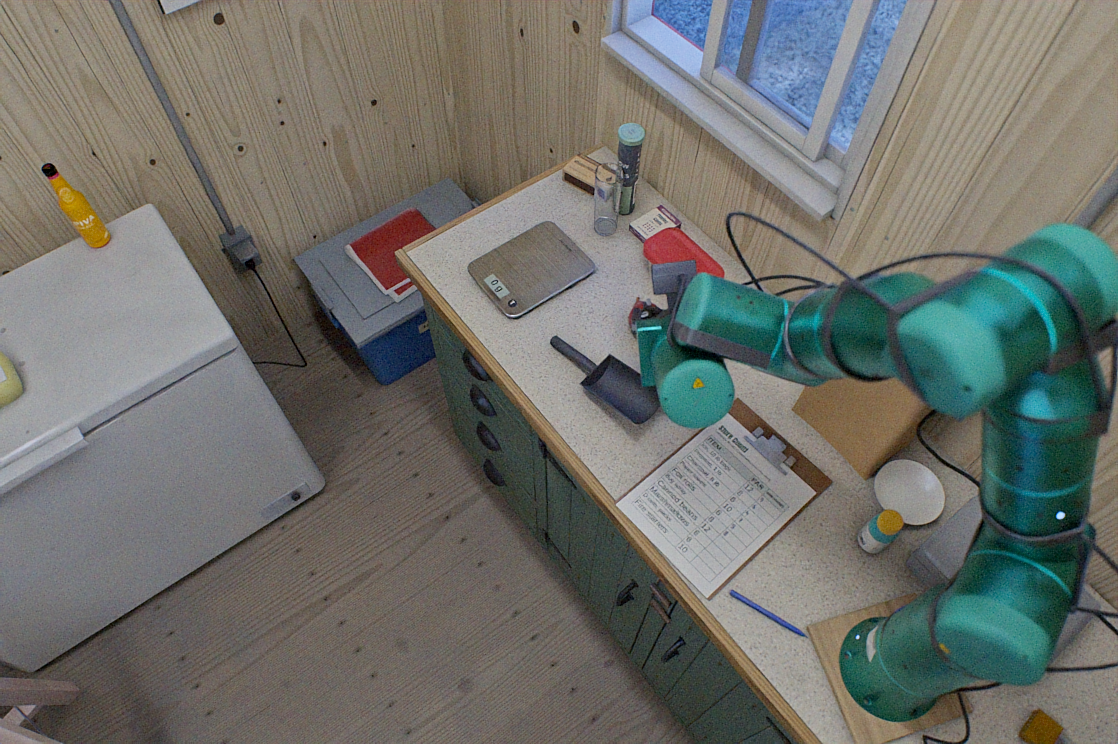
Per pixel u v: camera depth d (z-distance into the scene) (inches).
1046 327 23.82
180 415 65.90
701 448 54.52
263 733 77.63
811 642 47.77
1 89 61.00
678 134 61.03
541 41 70.16
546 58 71.06
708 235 65.10
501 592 85.38
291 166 85.32
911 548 50.89
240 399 69.43
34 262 66.65
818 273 56.17
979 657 33.09
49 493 62.35
